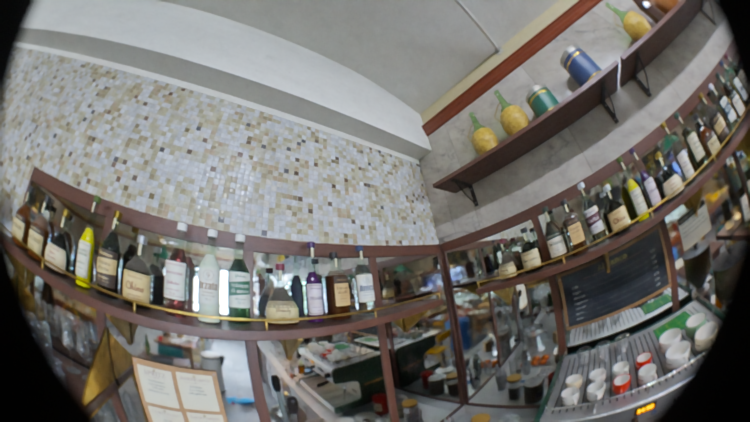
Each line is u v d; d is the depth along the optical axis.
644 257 0.351
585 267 0.585
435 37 1.233
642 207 0.378
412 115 1.662
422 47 1.299
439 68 1.418
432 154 1.559
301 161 0.997
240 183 0.757
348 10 1.061
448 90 1.555
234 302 0.445
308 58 1.200
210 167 0.698
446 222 1.324
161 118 0.610
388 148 1.476
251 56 0.914
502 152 0.945
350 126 1.239
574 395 0.182
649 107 0.416
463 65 1.375
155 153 0.551
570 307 0.572
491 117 1.216
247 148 0.844
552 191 0.835
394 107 1.540
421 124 1.682
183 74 0.707
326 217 0.936
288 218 0.822
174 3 0.677
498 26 1.099
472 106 1.349
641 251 0.373
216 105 0.821
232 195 0.714
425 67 1.422
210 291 0.416
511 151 0.948
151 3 0.559
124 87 0.495
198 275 0.425
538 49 0.963
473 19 1.019
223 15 0.888
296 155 0.995
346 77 1.348
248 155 0.834
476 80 1.353
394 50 1.326
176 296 0.343
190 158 0.652
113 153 0.411
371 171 1.266
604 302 0.444
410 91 1.595
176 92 0.695
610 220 0.492
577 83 0.696
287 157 0.958
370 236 1.032
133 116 0.512
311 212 0.902
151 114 0.579
